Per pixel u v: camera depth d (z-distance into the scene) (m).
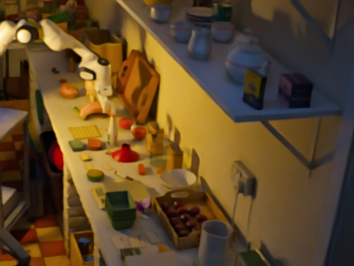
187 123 3.228
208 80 2.050
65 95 3.922
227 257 2.557
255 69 1.992
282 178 2.325
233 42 2.436
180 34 2.351
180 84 3.283
